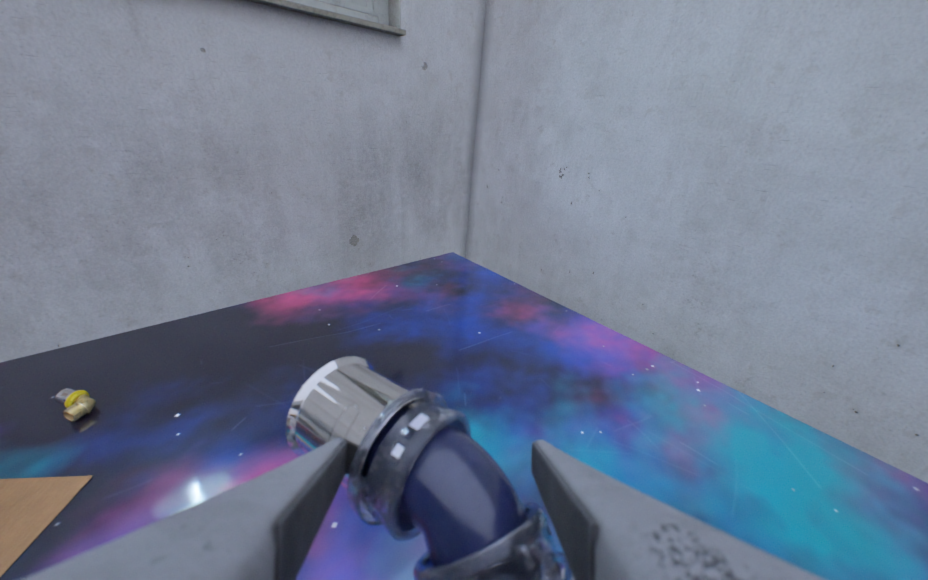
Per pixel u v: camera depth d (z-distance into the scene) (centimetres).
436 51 108.1
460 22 109.8
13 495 39.7
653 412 58.5
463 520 9.2
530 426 54.0
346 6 93.3
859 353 67.7
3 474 41.9
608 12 86.8
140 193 75.4
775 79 67.5
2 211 64.0
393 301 86.5
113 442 46.7
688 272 87.0
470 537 9.1
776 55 66.7
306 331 72.5
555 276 118.1
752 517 43.5
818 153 65.5
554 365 68.0
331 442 10.9
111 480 42.1
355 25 90.2
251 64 79.7
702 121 77.7
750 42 68.9
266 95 83.7
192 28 71.3
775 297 75.3
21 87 60.3
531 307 88.6
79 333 77.4
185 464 44.6
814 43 62.7
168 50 70.2
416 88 108.3
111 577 5.1
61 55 61.8
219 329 71.1
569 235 110.2
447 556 9.1
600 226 101.7
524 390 61.1
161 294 84.7
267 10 78.0
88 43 63.3
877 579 38.2
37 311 71.8
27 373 56.7
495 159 125.9
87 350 62.7
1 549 35.1
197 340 67.4
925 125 56.0
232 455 46.2
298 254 103.2
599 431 54.1
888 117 58.5
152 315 85.1
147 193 76.2
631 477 47.3
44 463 43.5
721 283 82.3
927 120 55.7
